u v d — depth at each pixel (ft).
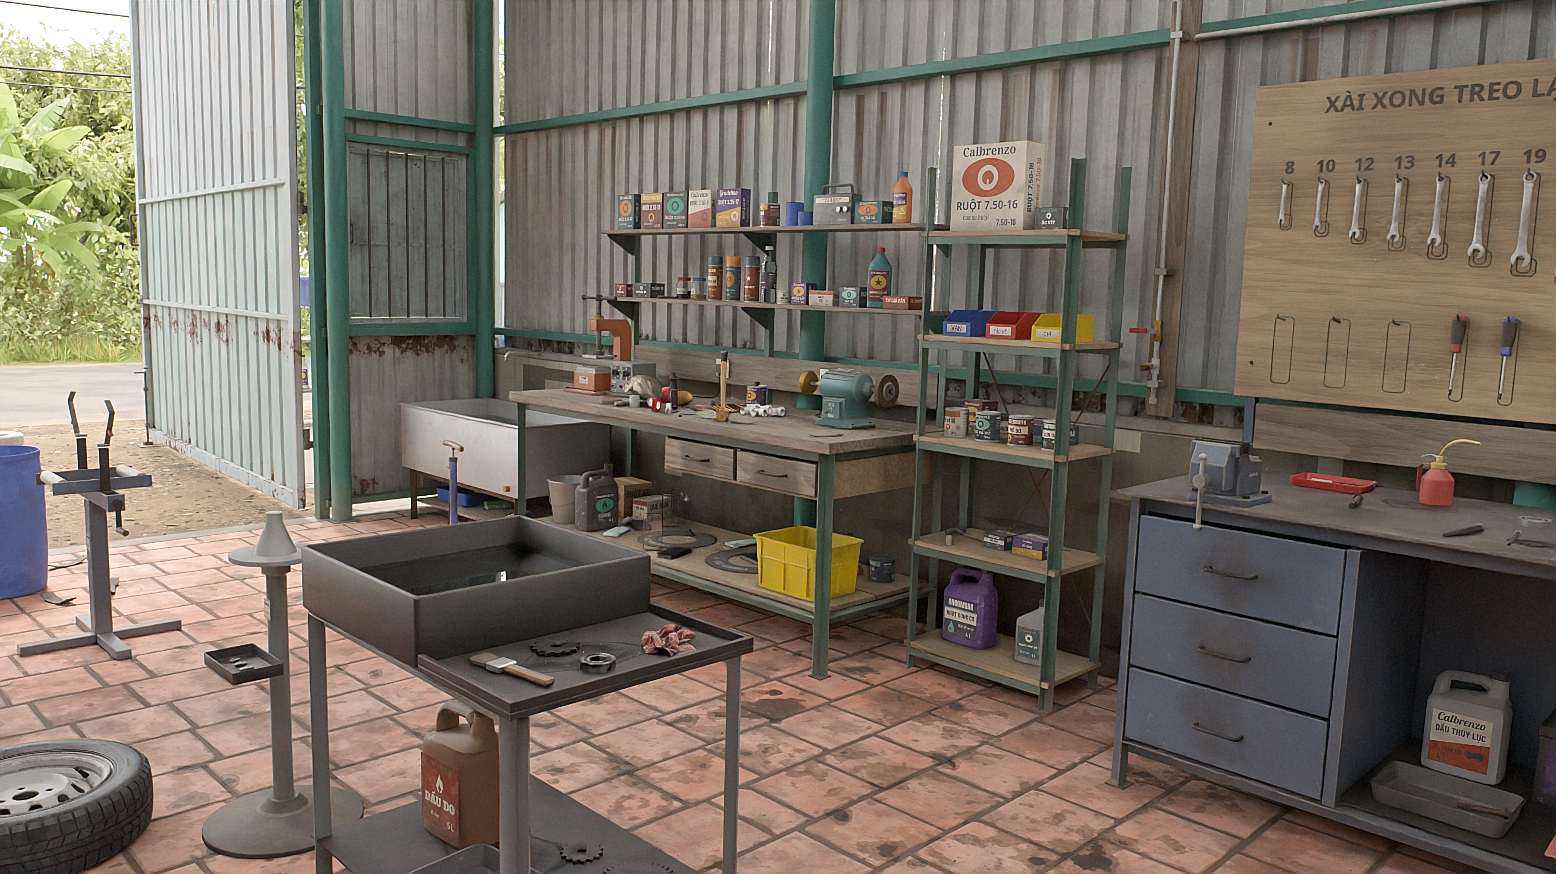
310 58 19.738
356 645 13.838
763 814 9.738
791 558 13.587
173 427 27.609
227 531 19.640
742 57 17.547
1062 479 12.011
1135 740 10.386
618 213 18.055
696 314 18.670
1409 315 10.349
